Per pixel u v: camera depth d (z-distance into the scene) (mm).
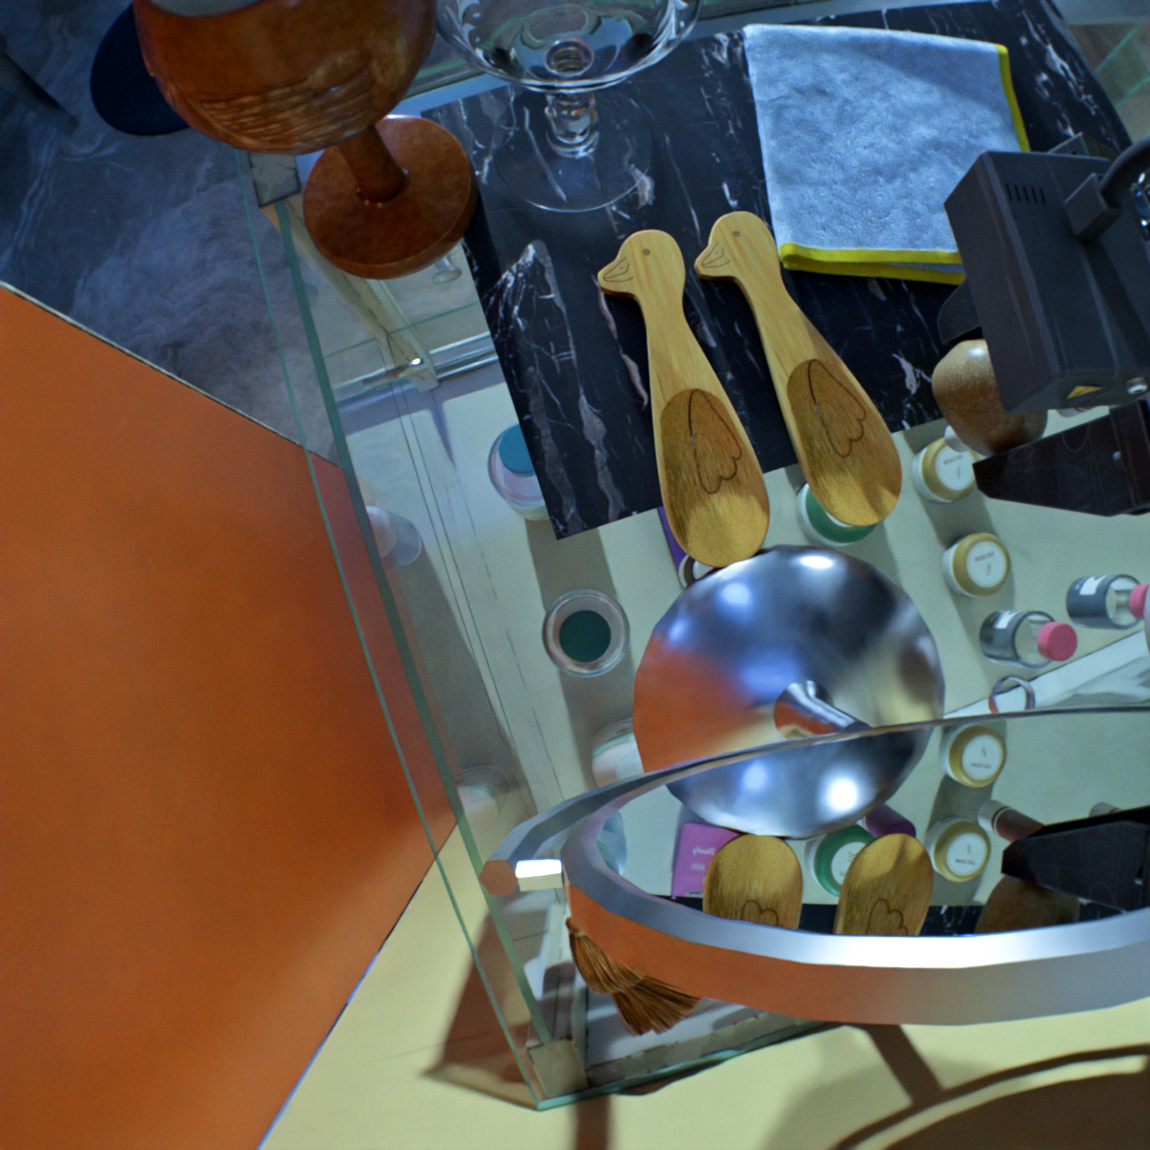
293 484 861
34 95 1167
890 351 361
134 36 1299
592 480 360
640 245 354
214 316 1317
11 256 1320
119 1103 282
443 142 347
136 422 527
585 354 361
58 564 391
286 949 502
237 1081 379
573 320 361
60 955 291
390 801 845
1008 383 222
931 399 361
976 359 317
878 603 347
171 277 1318
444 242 350
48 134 1324
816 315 361
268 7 173
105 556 443
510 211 362
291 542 800
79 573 410
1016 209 203
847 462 358
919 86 355
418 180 344
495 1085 394
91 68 1315
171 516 548
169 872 404
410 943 663
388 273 354
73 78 1326
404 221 345
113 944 331
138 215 1320
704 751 344
